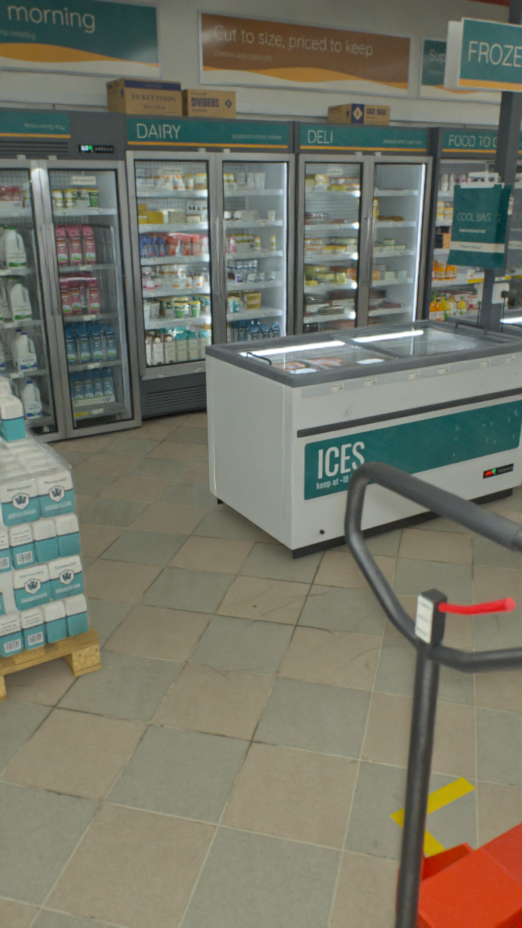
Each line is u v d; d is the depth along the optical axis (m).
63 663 2.673
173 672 2.619
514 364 3.715
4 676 2.604
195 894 1.795
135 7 5.196
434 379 3.462
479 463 3.802
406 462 3.529
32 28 4.910
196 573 3.291
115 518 3.844
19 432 2.659
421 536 3.626
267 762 2.206
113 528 3.732
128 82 4.895
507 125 3.722
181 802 2.064
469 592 3.123
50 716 2.404
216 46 5.564
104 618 2.951
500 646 2.756
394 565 3.350
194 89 5.137
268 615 2.965
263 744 2.278
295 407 3.099
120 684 2.557
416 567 3.331
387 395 3.342
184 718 2.392
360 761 2.209
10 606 2.446
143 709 2.434
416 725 1.077
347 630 2.860
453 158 6.068
